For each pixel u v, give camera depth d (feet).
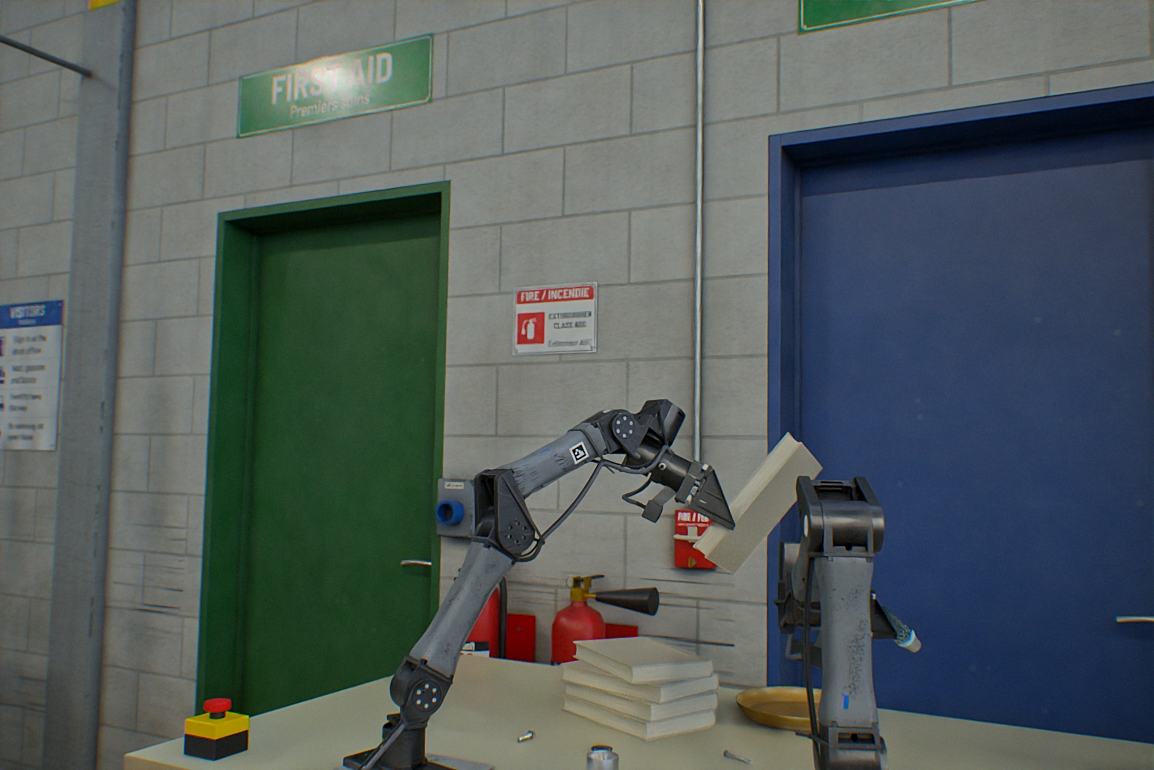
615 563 8.278
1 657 11.946
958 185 7.727
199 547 10.540
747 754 5.132
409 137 9.635
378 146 9.808
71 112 12.105
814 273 8.204
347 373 10.443
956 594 7.512
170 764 4.805
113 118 11.473
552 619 8.514
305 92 10.311
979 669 7.399
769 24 8.003
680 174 8.268
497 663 7.297
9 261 12.460
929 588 7.605
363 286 10.430
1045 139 7.461
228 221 10.763
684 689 5.519
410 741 4.500
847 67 7.679
